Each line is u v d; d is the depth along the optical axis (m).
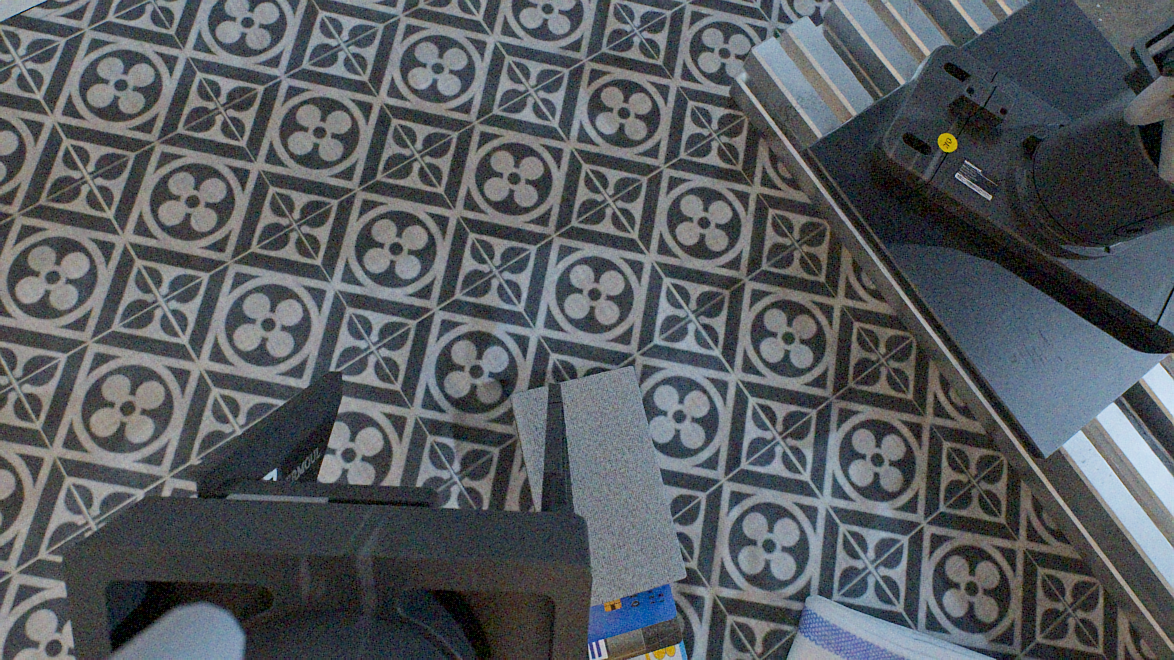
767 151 0.322
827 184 0.274
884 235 0.267
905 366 0.305
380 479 0.274
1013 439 0.286
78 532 0.259
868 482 0.292
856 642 0.254
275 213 0.293
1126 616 0.288
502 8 0.325
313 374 0.280
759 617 0.276
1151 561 0.255
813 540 0.285
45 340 0.273
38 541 0.257
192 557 0.102
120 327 0.277
